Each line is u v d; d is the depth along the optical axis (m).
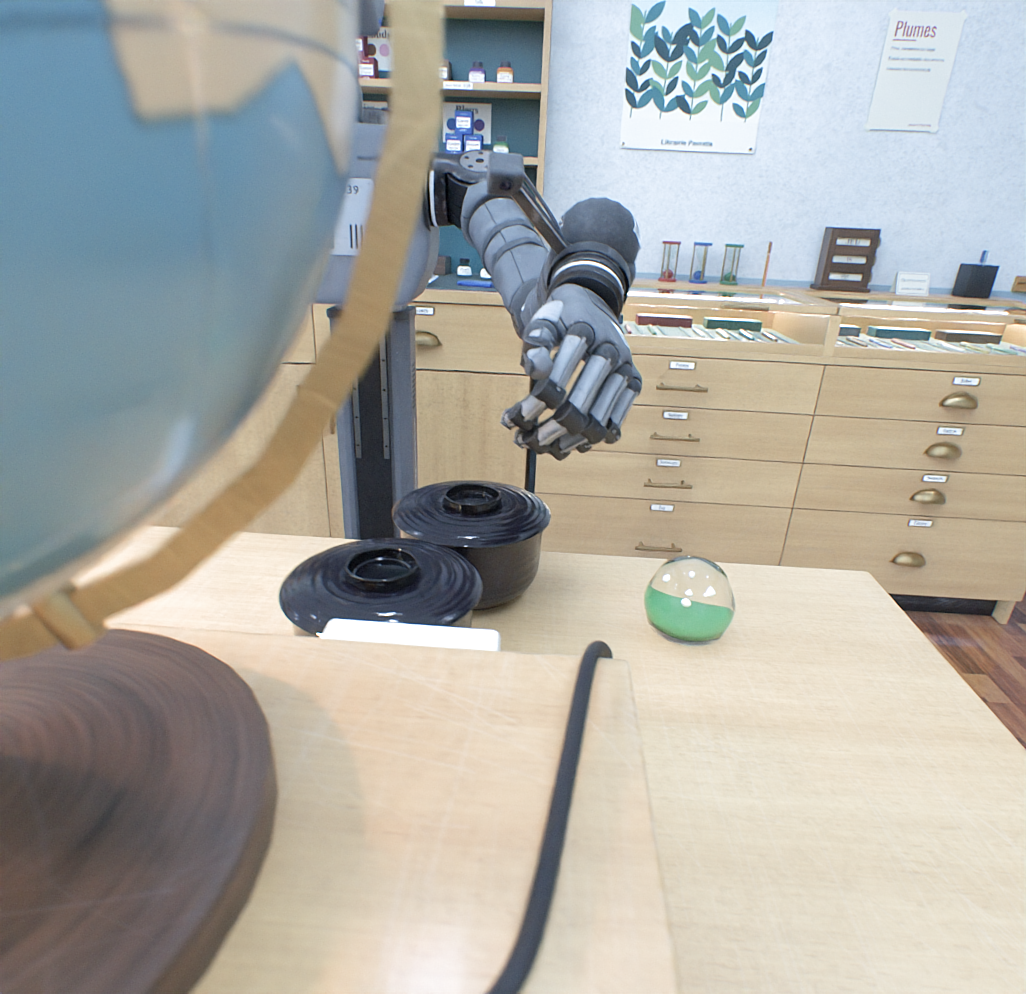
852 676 0.470
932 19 1.849
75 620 0.145
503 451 1.894
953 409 1.731
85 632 0.147
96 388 0.077
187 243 0.078
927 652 0.500
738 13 1.874
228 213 0.082
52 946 0.137
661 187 2.074
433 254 1.122
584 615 0.531
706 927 0.296
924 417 1.745
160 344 0.082
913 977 0.279
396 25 0.109
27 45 0.055
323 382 0.131
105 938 0.140
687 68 1.935
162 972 0.138
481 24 1.917
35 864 0.150
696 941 0.290
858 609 0.554
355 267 0.123
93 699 0.201
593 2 1.891
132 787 0.173
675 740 0.405
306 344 1.805
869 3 1.849
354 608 0.385
